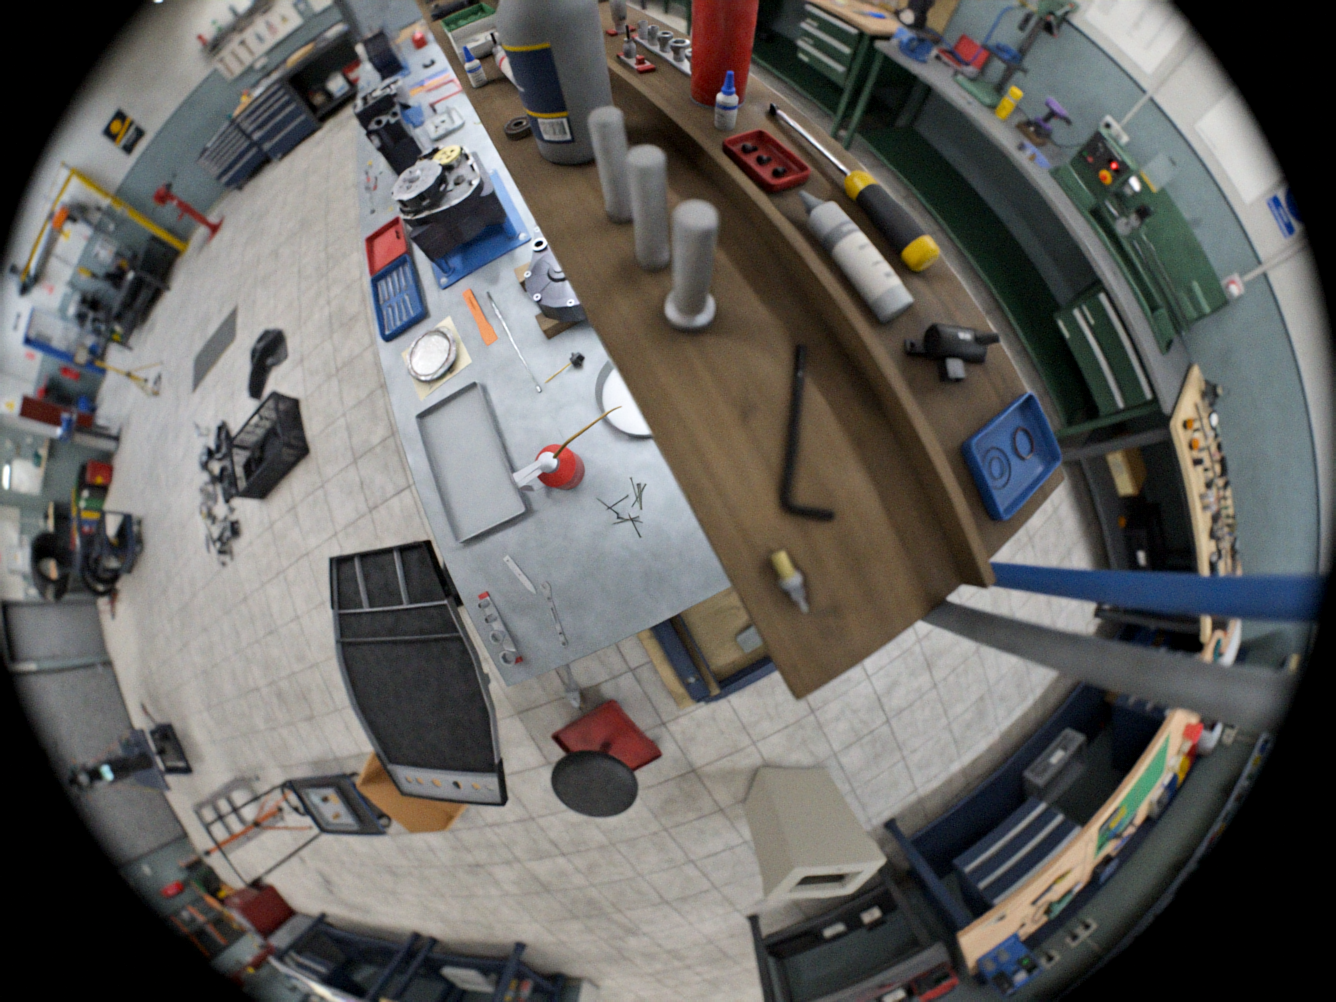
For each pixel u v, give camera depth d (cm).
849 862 73.2
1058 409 143.2
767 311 28.9
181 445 183.9
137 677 144.4
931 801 126.3
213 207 242.3
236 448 161.5
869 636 24.4
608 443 74.7
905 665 143.6
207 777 128.3
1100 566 141.0
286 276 200.2
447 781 78.0
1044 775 93.5
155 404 196.6
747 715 144.3
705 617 150.7
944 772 129.5
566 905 123.1
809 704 143.7
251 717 144.6
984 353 24.8
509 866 129.5
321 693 149.5
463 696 83.1
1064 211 89.2
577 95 24.4
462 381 78.4
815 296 27.8
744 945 110.8
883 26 107.9
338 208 208.1
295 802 132.4
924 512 25.8
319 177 221.2
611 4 33.0
